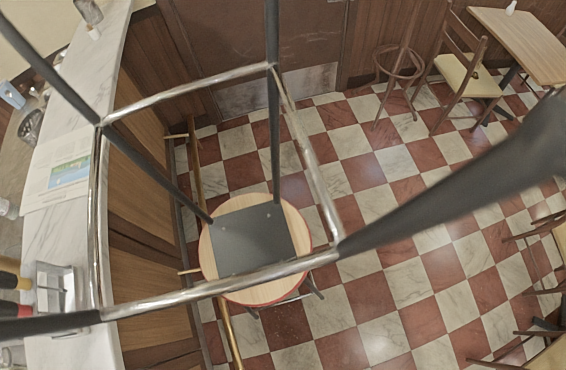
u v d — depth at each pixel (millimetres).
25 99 953
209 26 1189
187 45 1234
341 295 1456
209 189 1714
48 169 528
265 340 1383
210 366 1303
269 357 1349
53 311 392
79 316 236
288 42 1438
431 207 117
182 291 278
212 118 1823
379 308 1420
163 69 1328
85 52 711
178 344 1038
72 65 692
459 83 1409
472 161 92
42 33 812
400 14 1399
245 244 756
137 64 1229
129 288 828
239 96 1733
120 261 825
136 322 797
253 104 1847
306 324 1408
